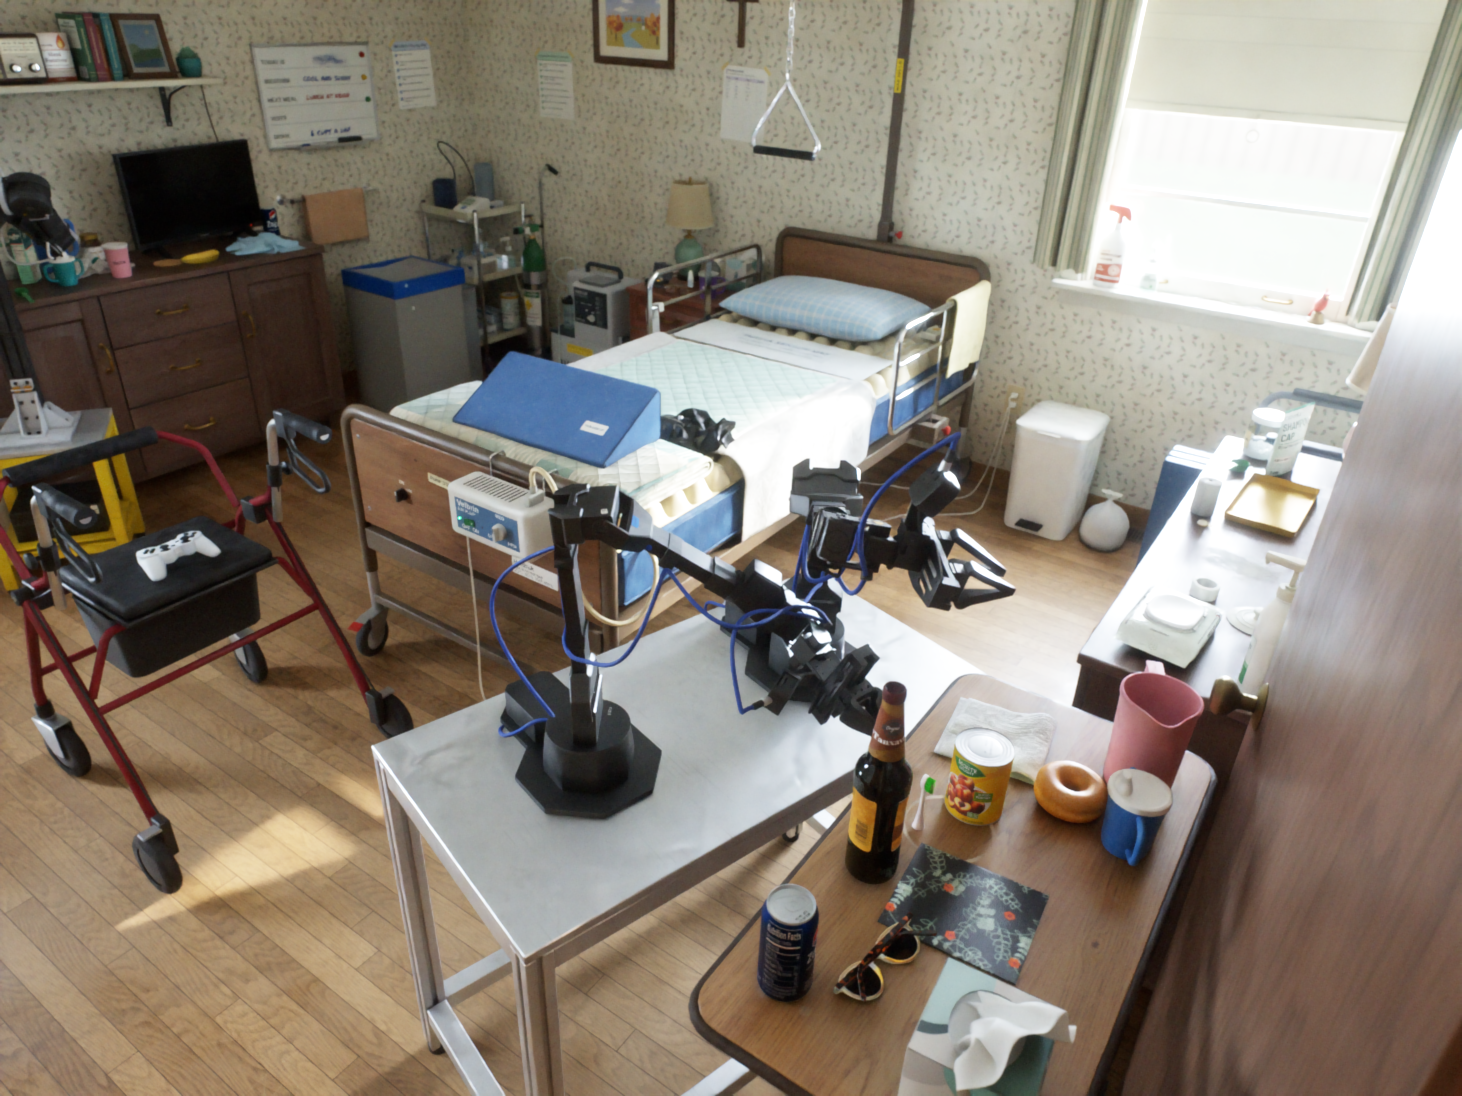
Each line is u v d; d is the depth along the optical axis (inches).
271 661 113.74
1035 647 121.40
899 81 142.21
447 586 129.14
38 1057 71.49
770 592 52.15
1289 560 58.12
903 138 148.61
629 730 57.02
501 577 56.02
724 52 159.90
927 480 43.09
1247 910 41.25
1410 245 115.40
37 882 85.16
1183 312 135.14
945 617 126.64
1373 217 120.75
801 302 141.86
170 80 140.90
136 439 92.90
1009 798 53.00
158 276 138.15
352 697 108.53
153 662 87.57
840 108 152.41
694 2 159.57
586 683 54.27
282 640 117.41
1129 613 67.06
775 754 60.40
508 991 77.46
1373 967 23.75
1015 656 119.58
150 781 96.23
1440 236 39.13
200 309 144.57
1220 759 62.63
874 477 163.00
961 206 147.52
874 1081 38.88
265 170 164.82
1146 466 146.54
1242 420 136.63
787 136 159.21
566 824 54.77
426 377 170.53
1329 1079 24.77
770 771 59.06
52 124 138.16
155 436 94.22
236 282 147.78
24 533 123.22
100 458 90.77
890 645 71.01
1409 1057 20.11
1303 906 32.08
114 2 139.91
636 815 55.54
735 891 86.84
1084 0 125.50
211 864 87.52
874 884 47.54
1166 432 143.04
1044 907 46.56
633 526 49.92
